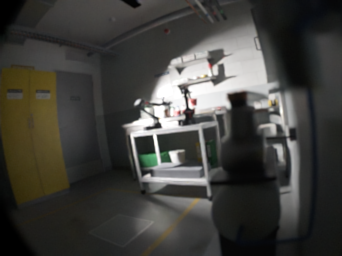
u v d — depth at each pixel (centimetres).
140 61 337.4
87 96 341.4
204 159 180.3
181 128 188.9
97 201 198.2
